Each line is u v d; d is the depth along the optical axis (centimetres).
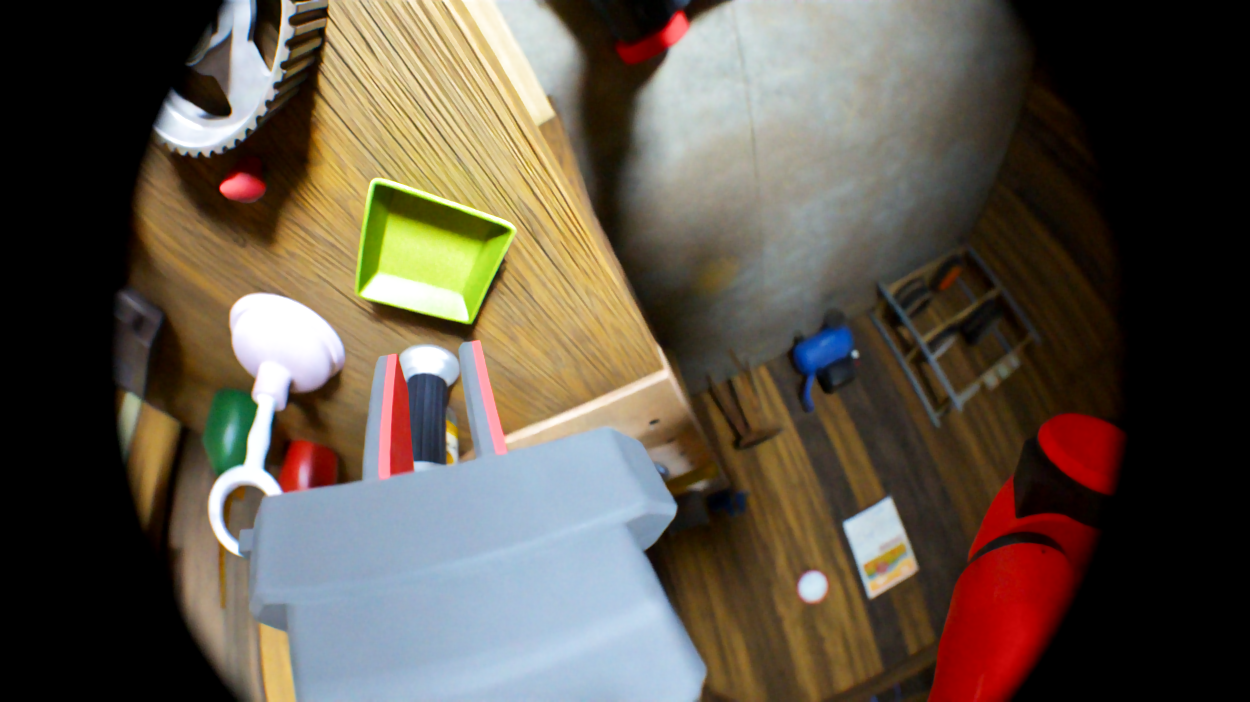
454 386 31.7
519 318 26.9
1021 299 157.3
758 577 192.0
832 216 149.8
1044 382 144.8
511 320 26.8
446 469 6.7
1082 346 101.0
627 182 113.9
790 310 210.7
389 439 8.0
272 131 9.9
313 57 8.4
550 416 41.8
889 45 78.7
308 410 27.8
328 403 28.0
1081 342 101.5
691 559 214.4
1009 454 146.3
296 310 18.3
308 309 19.0
